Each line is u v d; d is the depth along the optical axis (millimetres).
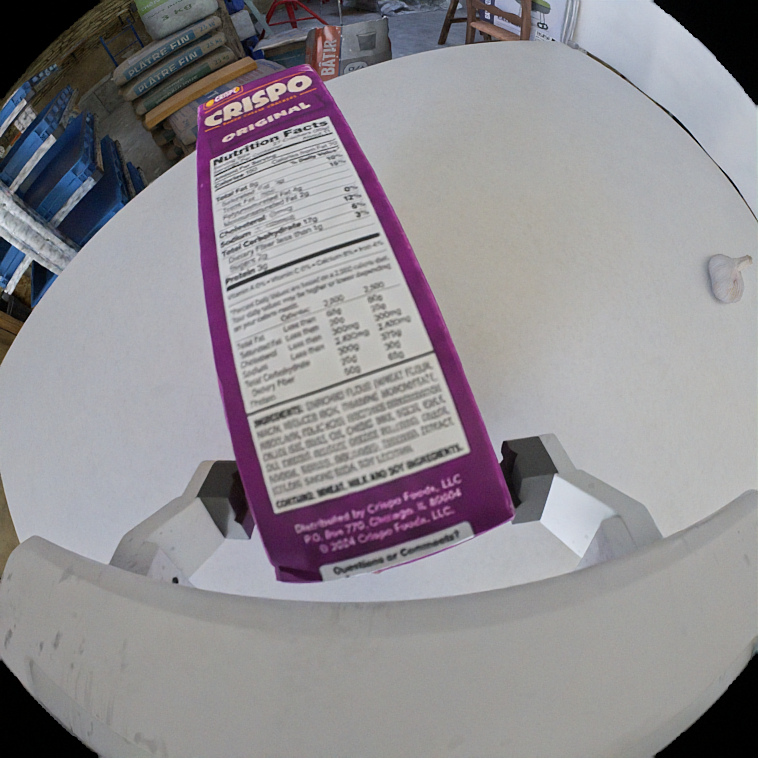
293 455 80
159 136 1127
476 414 79
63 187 431
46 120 246
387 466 78
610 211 264
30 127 360
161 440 251
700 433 212
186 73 903
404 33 1513
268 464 80
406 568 217
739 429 204
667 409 221
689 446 211
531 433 230
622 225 260
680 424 217
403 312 86
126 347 274
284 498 78
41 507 248
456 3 1020
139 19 1016
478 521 74
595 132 292
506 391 238
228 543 230
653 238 255
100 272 302
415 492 76
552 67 333
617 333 239
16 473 261
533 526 215
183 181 317
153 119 910
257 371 85
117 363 272
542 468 74
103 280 298
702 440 210
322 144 102
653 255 251
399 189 283
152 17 476
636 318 240
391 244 90
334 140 102
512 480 81
